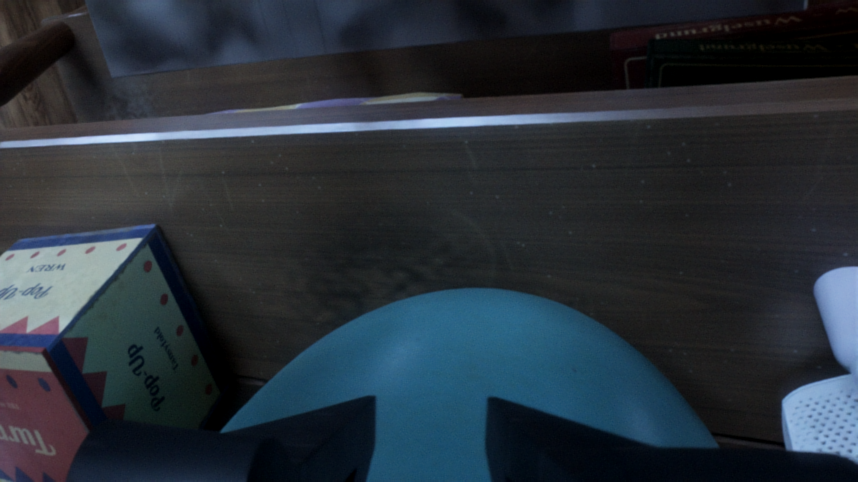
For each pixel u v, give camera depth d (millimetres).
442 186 366
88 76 1220
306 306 459
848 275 267
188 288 509
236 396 540
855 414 270
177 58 598
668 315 326
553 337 292
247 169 431
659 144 293
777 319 297
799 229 275
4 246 602
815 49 585
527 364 274
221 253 476
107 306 448
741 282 299
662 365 340
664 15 383
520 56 824
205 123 447
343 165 394
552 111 320
